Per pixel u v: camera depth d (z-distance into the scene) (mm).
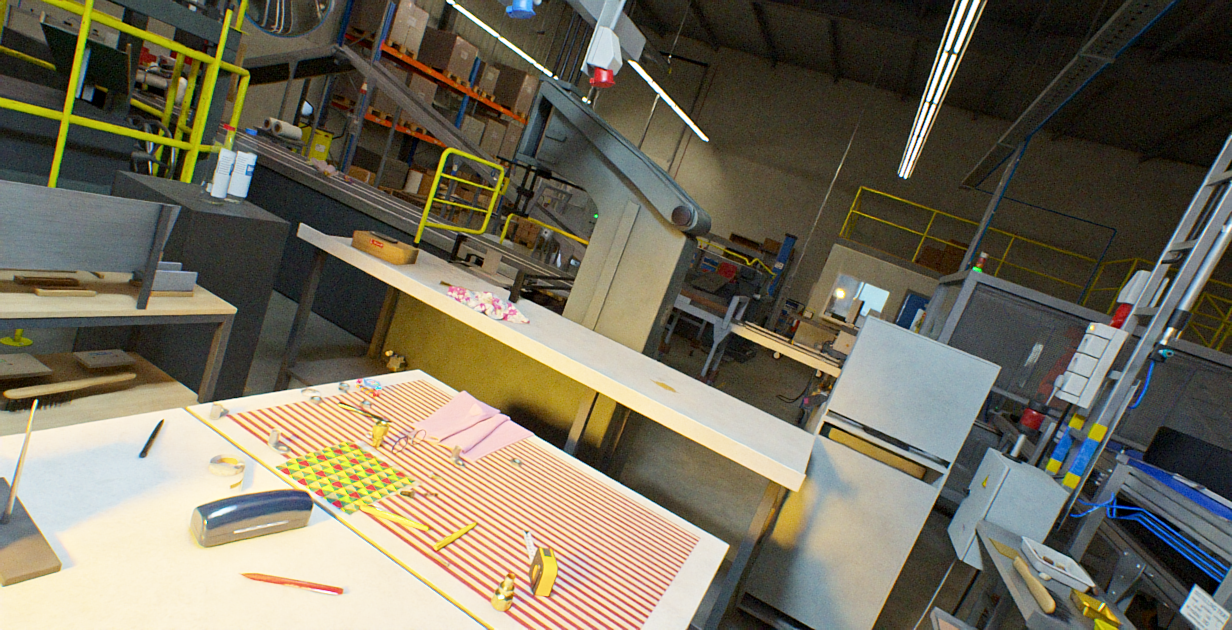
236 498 915
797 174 15826
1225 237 1978
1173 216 12977
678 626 1111
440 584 987
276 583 863
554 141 3034
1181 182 12925
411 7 11604
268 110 11413
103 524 859
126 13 3826
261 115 11333
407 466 1292
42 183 3065
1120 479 2121
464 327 3072
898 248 14947
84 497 894
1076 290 13605
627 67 17562
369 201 4225
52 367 1841
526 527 1237
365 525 1058
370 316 4214
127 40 3834
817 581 2618
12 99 2933
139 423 1101
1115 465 2132
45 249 1459
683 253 2837
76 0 8508
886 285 11772
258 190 4616
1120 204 13299
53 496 877
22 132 3007
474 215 15683
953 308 4909
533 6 16918
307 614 835
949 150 14502
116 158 3375
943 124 14543
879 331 2500
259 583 855
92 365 1867
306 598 860
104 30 8879
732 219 16480
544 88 2981
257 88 11074
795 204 15855
